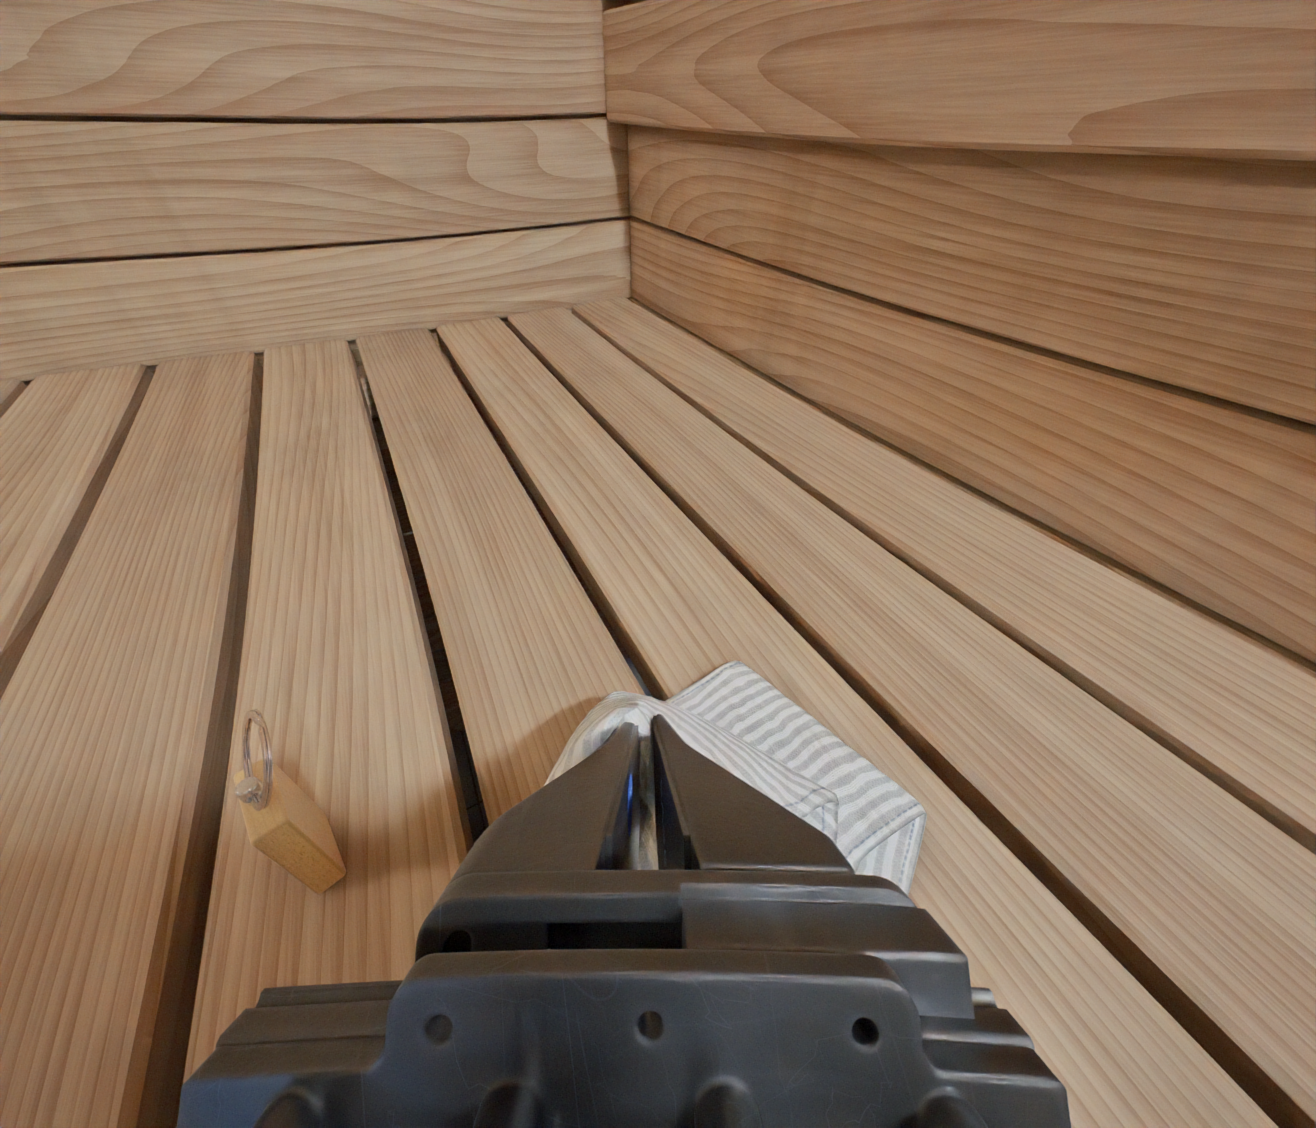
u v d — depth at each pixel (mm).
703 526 367
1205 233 254
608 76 598
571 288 722
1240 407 267
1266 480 261
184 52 476
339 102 529
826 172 416
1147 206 267
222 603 310
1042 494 345
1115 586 301
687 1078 50
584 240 694
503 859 71
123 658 280
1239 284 250
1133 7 234
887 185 375
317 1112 50
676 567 320
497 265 666
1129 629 278
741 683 238
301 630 290
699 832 77
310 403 504
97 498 411
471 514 367
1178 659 264
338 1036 54
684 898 64
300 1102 50
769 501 370
